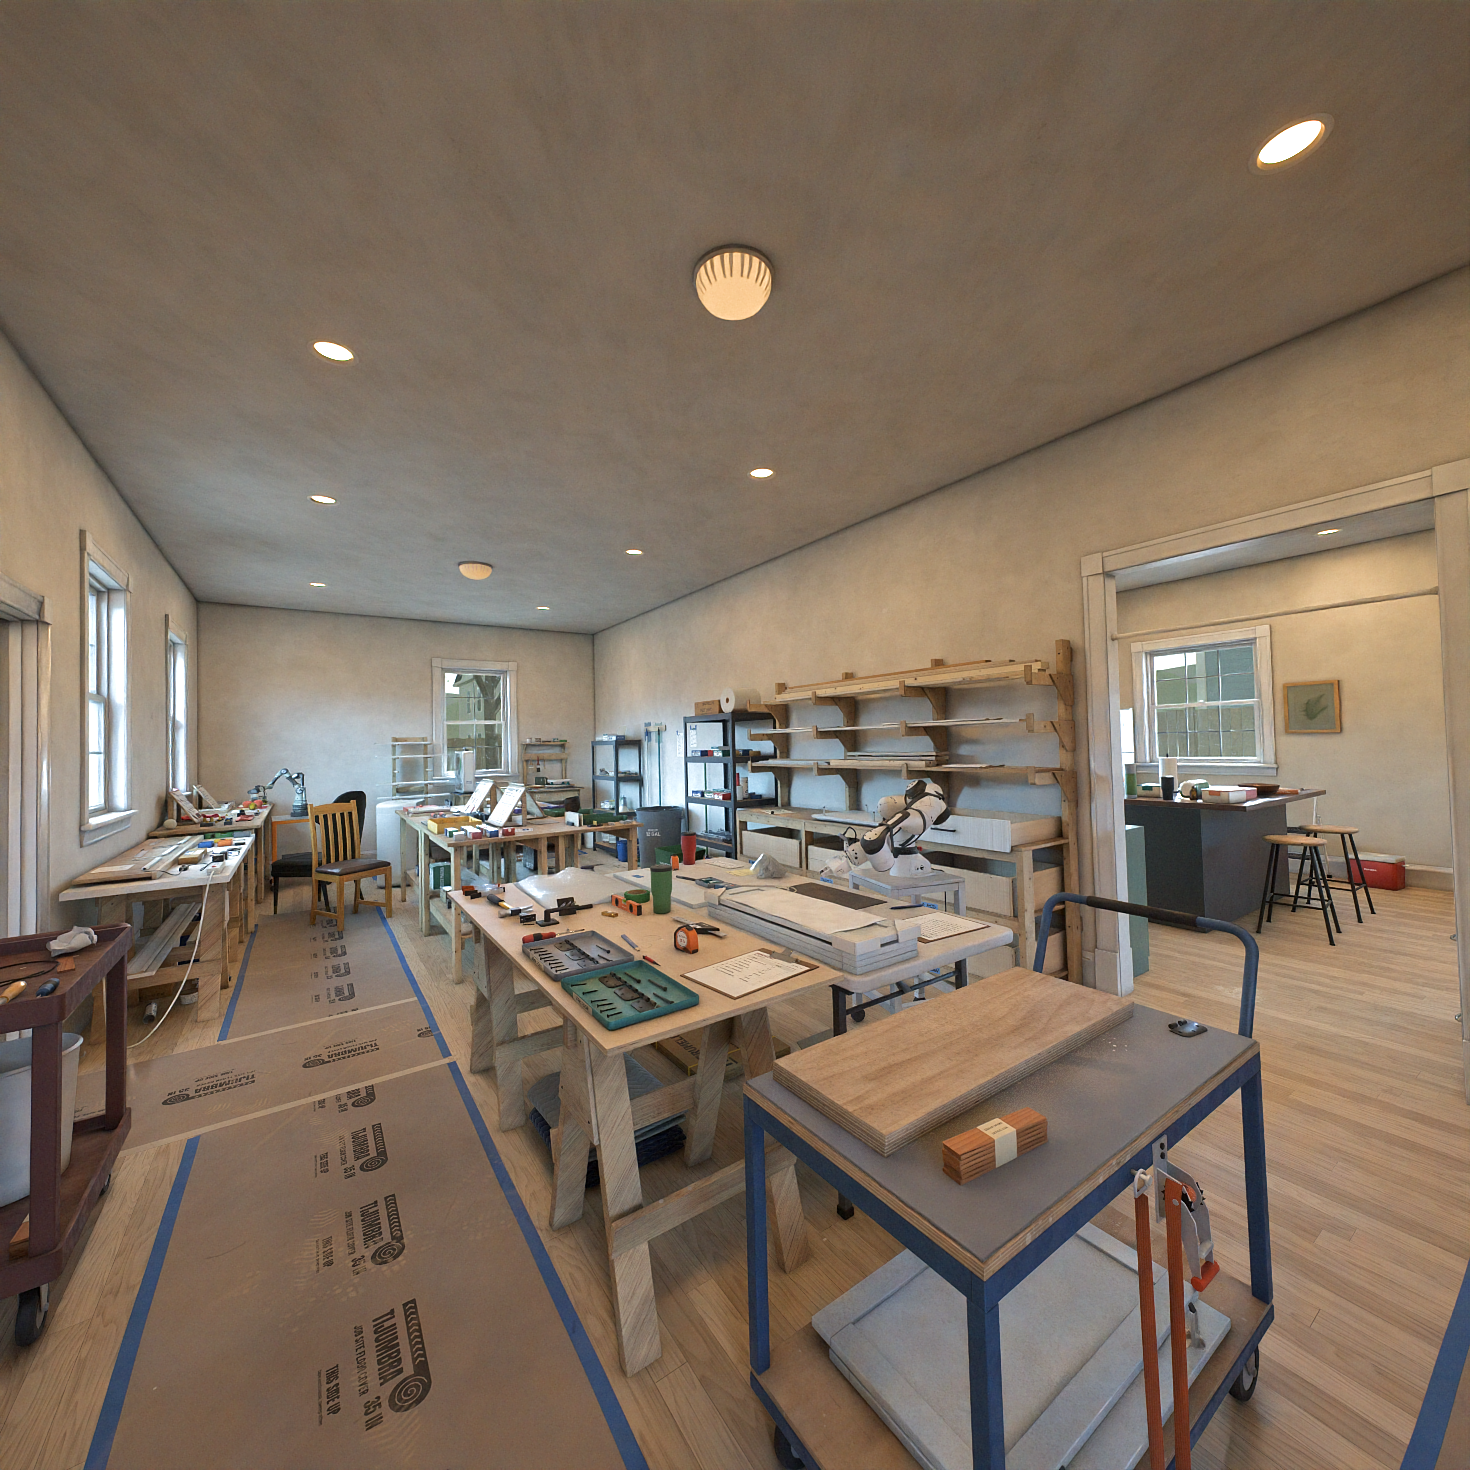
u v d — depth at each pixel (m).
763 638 5.997
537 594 7.001
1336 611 6.001
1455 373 2.402
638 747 8.134
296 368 2.810
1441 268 2.389
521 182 1.916
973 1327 0.821
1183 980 3.595
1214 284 2.430
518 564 5.847
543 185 1.927
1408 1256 1.701
